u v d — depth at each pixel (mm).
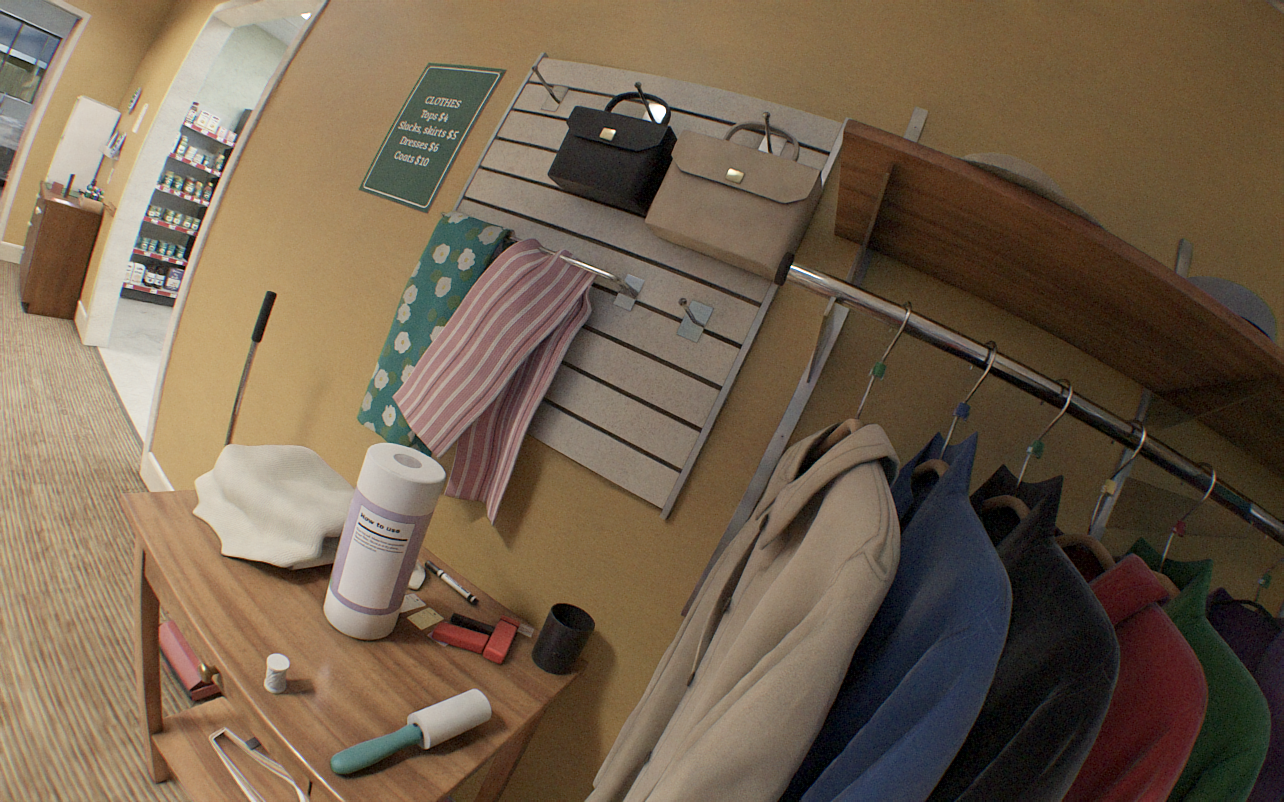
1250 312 379
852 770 267
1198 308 363
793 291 812
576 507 898
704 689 437
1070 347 673
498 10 1053
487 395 838
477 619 815
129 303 2844
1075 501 656
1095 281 463
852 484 335
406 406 866
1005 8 707
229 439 945
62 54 1713
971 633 248
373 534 592
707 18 886
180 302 1410
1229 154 557
